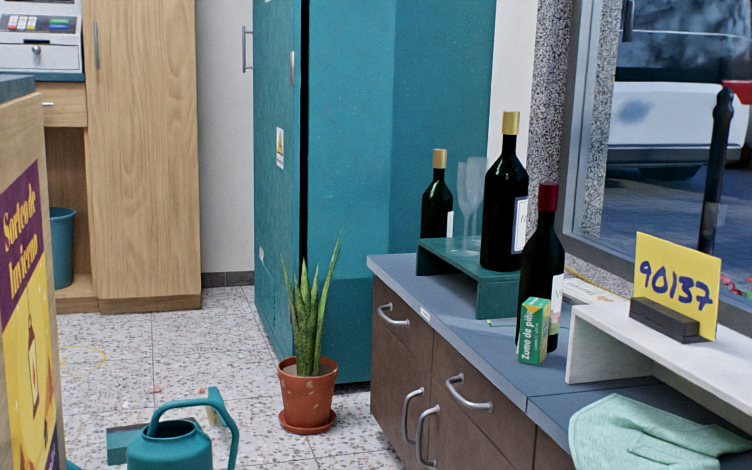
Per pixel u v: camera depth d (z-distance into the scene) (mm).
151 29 2822
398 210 2290
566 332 1465
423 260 1821
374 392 2064
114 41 2797
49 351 1326
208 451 1666
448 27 2205
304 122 2741
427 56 2208
